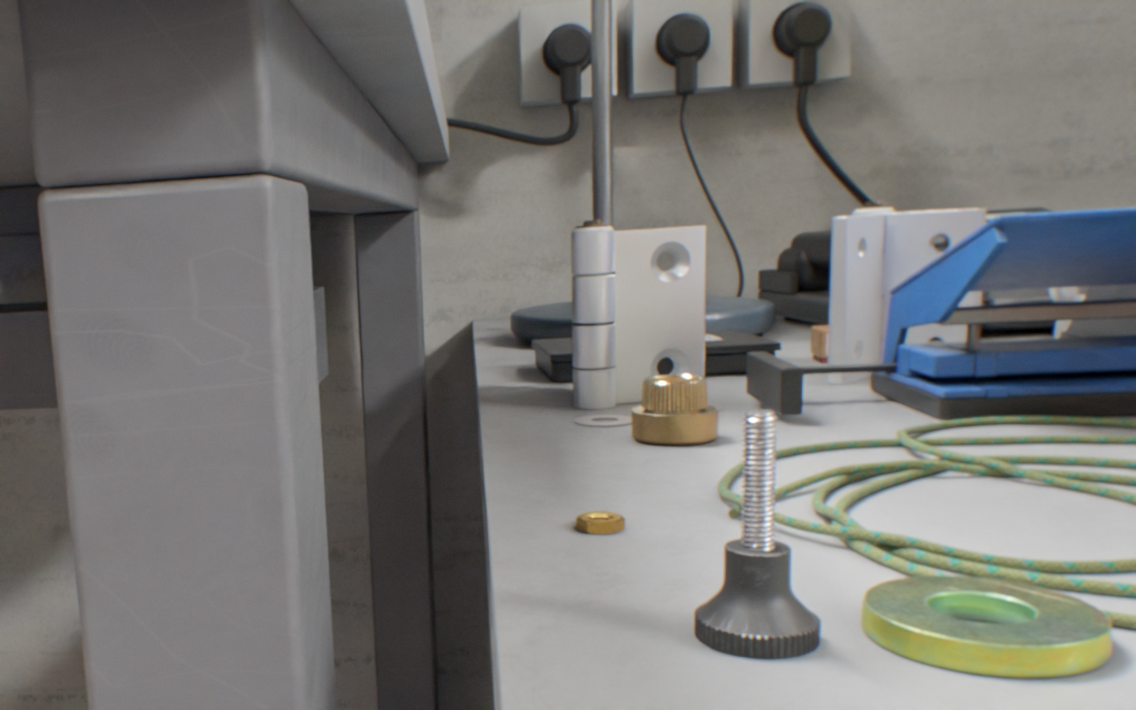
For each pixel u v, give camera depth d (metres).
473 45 0.909
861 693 0.188
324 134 0.298
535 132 0.914
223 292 0.223
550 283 0.936
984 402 0.401
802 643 0.204
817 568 0.253
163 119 0.218
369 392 0.889
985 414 0.402
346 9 0.265
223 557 0.234
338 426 0.988
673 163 0.902
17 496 1.049
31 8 0.218
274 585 0.233
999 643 0.190
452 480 0.981
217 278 0.222
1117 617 0.208
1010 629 0.196
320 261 0.962
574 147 0.912
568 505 0.322
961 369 0.409
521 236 0.932
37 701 1.088
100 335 0.228
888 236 0.512
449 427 0.972
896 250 0.510
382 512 0.907
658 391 0.395
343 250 0.957
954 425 0.393
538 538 0.290
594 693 0.194
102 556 0.238
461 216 0.936
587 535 0.290
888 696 0.186
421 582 0.913
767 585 0.206
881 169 0.879
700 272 0.478
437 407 0.971
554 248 0.930
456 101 0.919
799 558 0.261
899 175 0.878
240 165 0.218
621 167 0.909
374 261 0.869
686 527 0.292
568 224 0.924
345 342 0.972
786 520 0.278
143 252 0.224
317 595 0.259
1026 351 0.405
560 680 0.201
